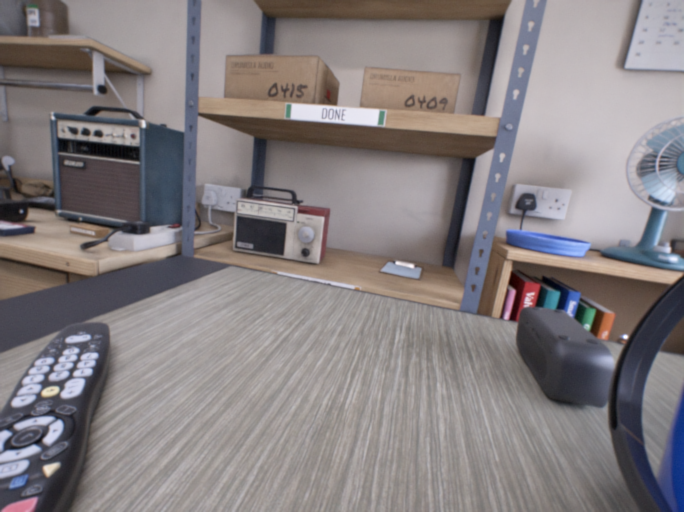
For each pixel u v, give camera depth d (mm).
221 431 240
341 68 1018
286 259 867
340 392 303
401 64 976
